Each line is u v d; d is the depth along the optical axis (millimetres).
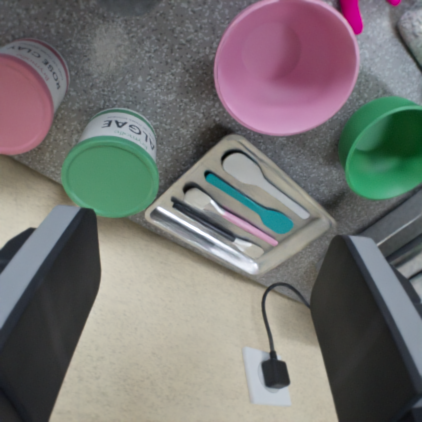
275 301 595
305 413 444
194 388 347
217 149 342
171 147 360
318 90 299
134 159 277
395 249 416
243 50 290
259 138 363
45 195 372
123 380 295
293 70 307
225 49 274
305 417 438
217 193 411
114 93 309
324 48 278
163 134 348
